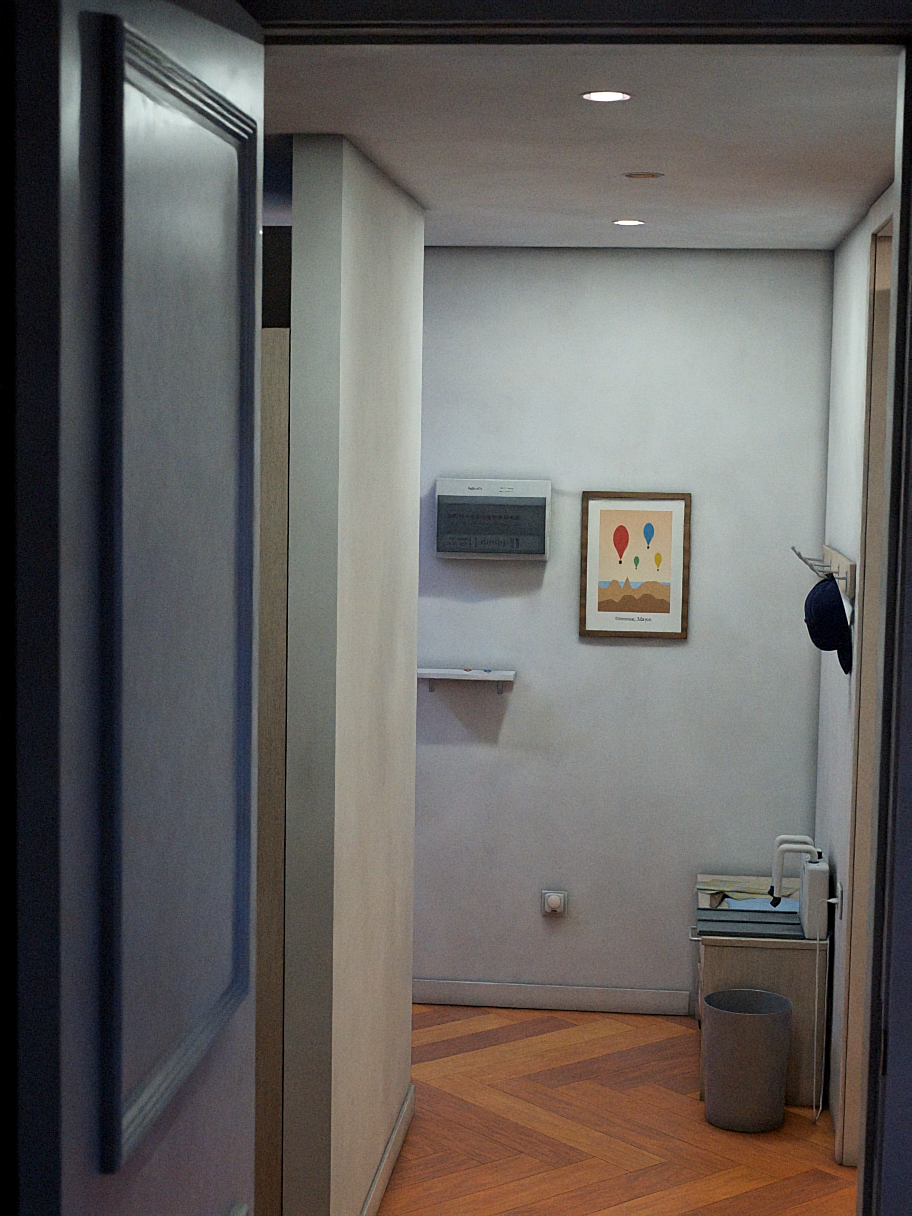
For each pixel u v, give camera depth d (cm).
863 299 514.6
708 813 629.5
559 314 620.4
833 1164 507.4
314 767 399.6
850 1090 504.6
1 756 195.4
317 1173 407.0
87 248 176.4
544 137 387.5
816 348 613.3
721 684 625.4
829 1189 490.4
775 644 622.6
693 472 620.5
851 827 499.3
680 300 616.2
